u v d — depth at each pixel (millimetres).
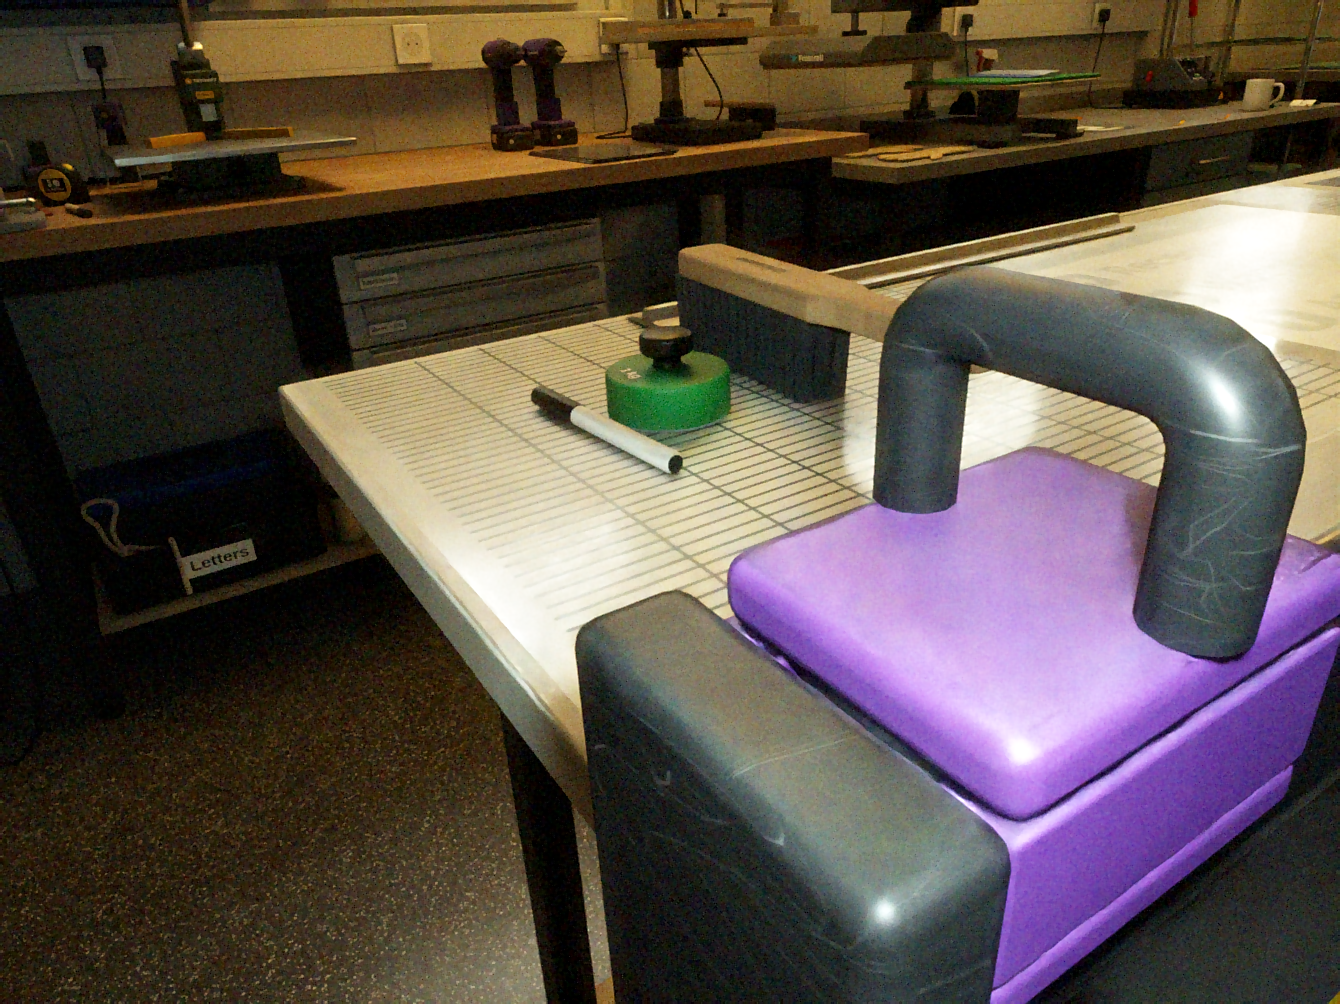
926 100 2836
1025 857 140
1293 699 182
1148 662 150
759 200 2970
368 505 473
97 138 1987
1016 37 3253
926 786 133
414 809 1509
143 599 1777
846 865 121
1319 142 3300
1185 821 173
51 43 1850
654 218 2787
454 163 1990
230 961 1267
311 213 1579
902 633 160
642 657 164
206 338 2239
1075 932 165
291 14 2099
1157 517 151
